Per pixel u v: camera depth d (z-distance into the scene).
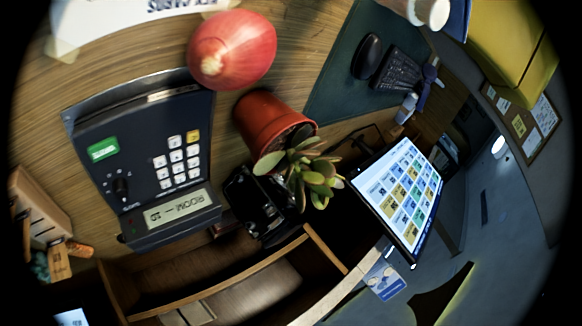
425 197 0.563
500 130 0.673
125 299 0.201
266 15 0.162
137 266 0.344
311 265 0.500
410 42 0.402
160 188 0.205
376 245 0.480
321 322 3.394
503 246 0.845
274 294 0.499
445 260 2.042
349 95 0.416
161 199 0.216
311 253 0.480
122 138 0.123
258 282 0.514
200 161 0.227
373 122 0.711
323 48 0.253
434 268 2.161
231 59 0.106
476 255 1.313
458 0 0.127
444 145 2.724
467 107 3.659
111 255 0.230
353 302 3.524
